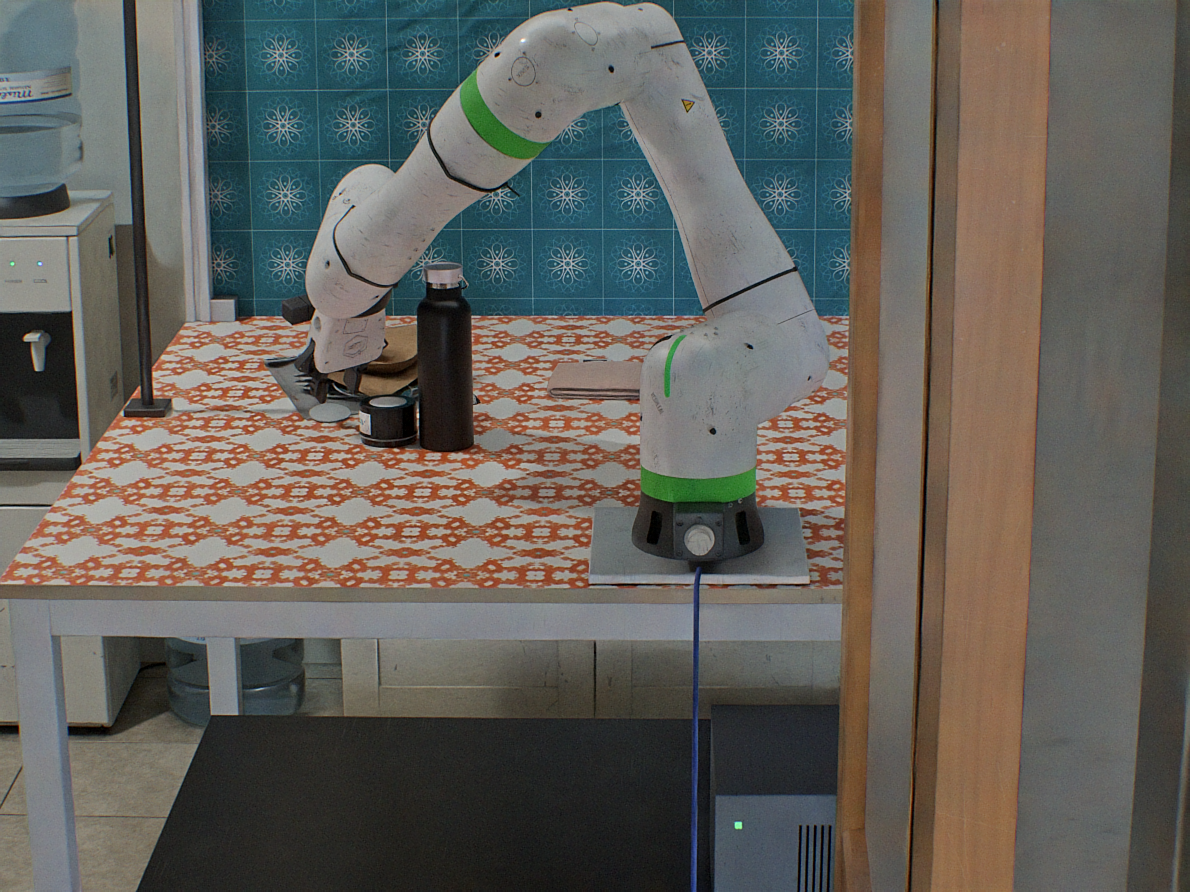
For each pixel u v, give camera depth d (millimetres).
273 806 3968
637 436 3509
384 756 4155
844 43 4036
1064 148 2029
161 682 5105
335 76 4077
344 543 3083
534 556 3033
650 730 4251
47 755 3018
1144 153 2028
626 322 4129
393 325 4123
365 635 2961
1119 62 2009
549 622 2949
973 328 1146
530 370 3847
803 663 4669
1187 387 1974
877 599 1923
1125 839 2195
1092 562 2125
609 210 4123
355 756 4155
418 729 4262
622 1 4029
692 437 2944
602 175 4108
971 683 1193
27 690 2995
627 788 4028
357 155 4112
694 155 3099
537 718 4305
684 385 2929
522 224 4134
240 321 4160
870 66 1873
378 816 3932
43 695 2996
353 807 3965
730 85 4061
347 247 3185
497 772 4091
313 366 3522
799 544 3028
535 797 3998
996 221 1132
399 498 3251
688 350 2931
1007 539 1172
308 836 3863
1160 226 2045
